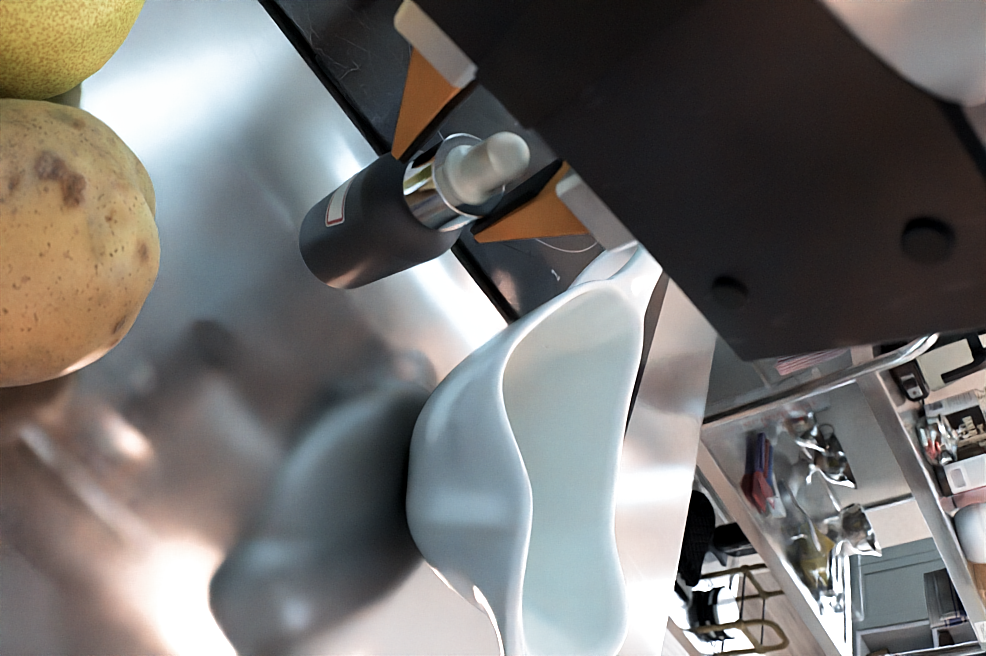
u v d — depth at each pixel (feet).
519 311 1.186
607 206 0.344
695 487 5.956
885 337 0.287
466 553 0.606
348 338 0.884
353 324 0.900
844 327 0.300
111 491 0.582
